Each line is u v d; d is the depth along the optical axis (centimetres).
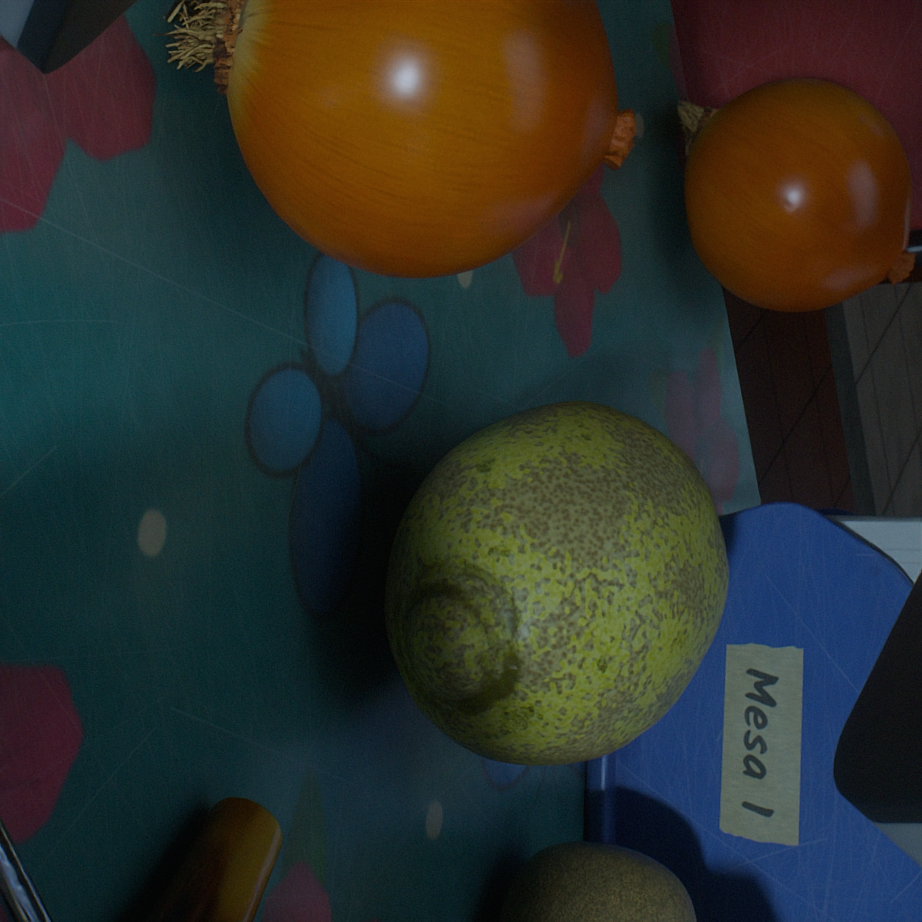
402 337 39.4
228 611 32.3
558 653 33.4
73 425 28.9
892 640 9.0
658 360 54.2
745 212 53.4
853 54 85.5
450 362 41.4
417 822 37.8
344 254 32.0
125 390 30.2
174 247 31.9
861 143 53.6
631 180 53.7
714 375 59.0
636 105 54.8
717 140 54.9
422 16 29.9
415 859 37.6
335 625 35.6
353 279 37.7
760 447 297.9
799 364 324.8
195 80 33.1
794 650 45.0
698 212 55.0
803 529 45.8
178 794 30.4
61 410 28.6
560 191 32.1
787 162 53.0
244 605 32.8
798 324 326.9
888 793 7.9
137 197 31.1
